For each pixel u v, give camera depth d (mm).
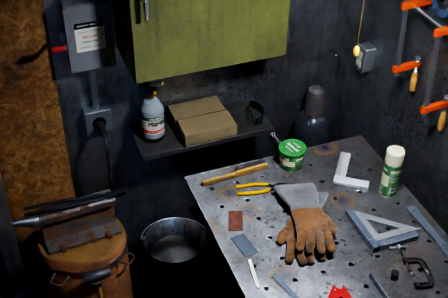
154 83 2961
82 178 3135
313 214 2441
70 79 2807
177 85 3009
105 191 2865
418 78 2597
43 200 3135
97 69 2823
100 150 3075
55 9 2605
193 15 2501
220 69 3037
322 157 2775
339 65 3168
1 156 2915
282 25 2664
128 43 2545
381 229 2468
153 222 3458
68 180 3116
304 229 2381
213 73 3037
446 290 2256
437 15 2406
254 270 2313
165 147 2915
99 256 2819
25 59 2687
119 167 3171
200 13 2507
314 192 2543
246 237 2431
